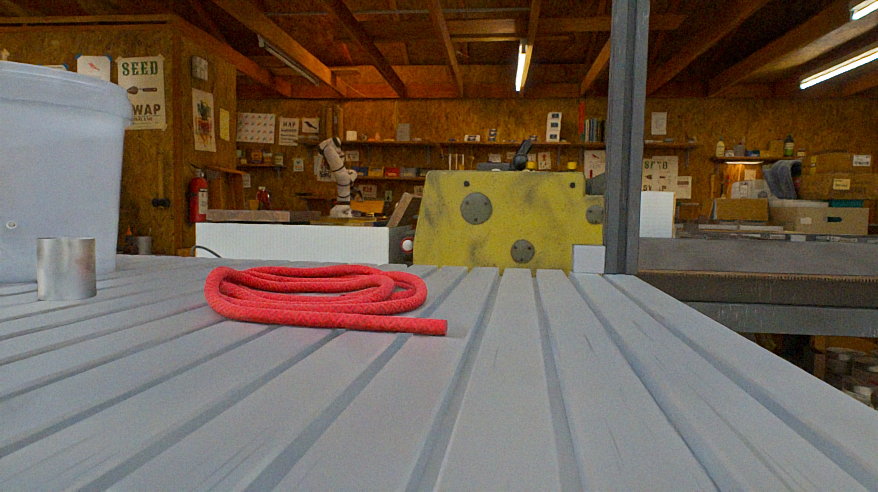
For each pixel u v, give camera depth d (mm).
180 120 3557
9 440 179
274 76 5512
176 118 3510
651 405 223
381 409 213
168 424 194
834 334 1127
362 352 297
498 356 295
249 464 165
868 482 172
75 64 3514
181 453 171
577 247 721
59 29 3516
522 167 1215
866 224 2655
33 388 237
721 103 5514
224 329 346
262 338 324
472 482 157
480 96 5734
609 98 726
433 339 331
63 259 436
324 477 158
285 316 356
